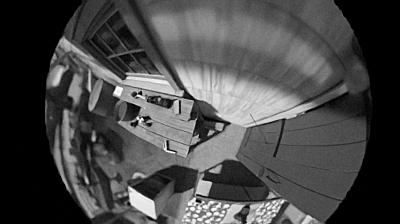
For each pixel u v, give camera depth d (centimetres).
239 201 69.6
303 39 12.4
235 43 25.0
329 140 16.6
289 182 30.0
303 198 12.9
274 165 53.9
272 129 83.3
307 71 20.8
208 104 98.2
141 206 58.0
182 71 49.3
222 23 19.3
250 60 29.7
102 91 72.2
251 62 30.4
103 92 74.1
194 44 29.2
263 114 81.2
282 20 11.6
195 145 140.4
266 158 69.7
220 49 29.1
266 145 81.2
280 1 6.8
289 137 52.8
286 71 26.8
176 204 124.7
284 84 33.6
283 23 12.2
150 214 54.3
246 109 81.2
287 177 34.2
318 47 10.4
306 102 36.2
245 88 49.7
